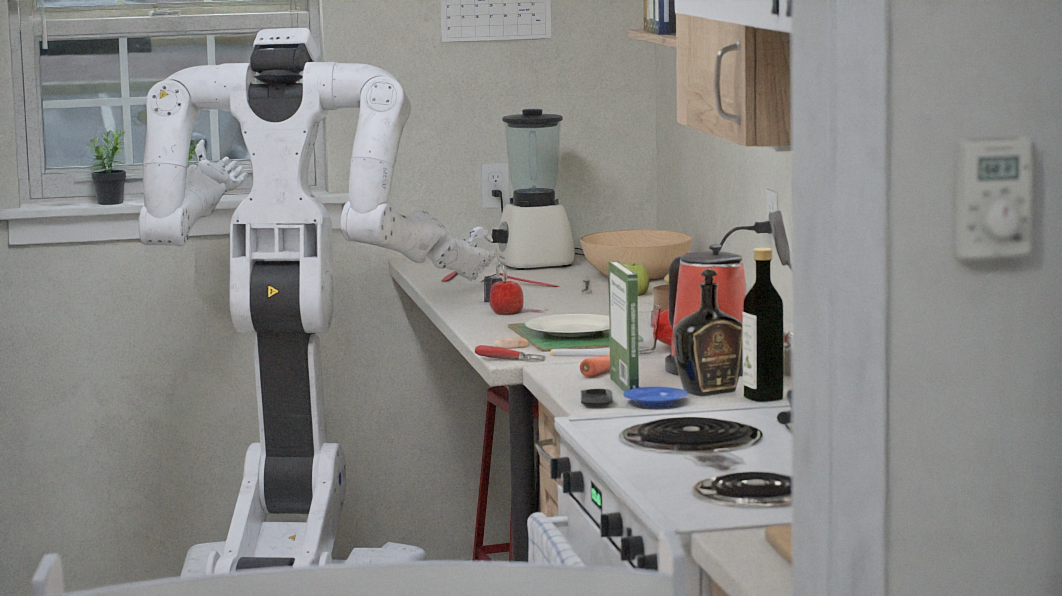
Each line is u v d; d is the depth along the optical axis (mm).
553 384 4277
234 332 5759
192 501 5810
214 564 4800
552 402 4181
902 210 2312
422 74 5744
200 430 5784
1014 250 2315
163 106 4883
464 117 5783
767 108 3984
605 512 3680
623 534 3563
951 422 2361
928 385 2349
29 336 5661
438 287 5369
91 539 5776
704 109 4234
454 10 5728
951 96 2302
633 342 4136
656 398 4115
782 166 4851
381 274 5808
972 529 2386
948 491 2373
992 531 2391
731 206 5246
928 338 2341
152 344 5724
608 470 3617
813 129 2328
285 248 4931
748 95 3975
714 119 4172
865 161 2282
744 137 3991
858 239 2294
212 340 5752
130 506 5781
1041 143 2329
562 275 5498
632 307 4125
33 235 5607
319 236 4859
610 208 5896
